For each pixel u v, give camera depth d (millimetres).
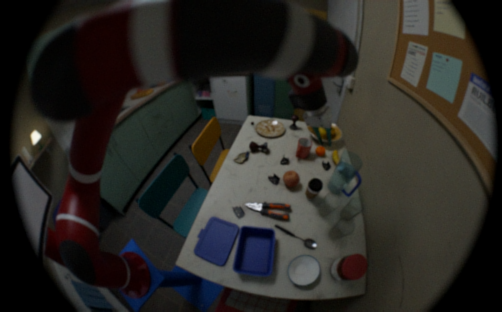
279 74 144
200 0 62
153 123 1525
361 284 268
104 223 917
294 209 570
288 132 989
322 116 357
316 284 319
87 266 88
